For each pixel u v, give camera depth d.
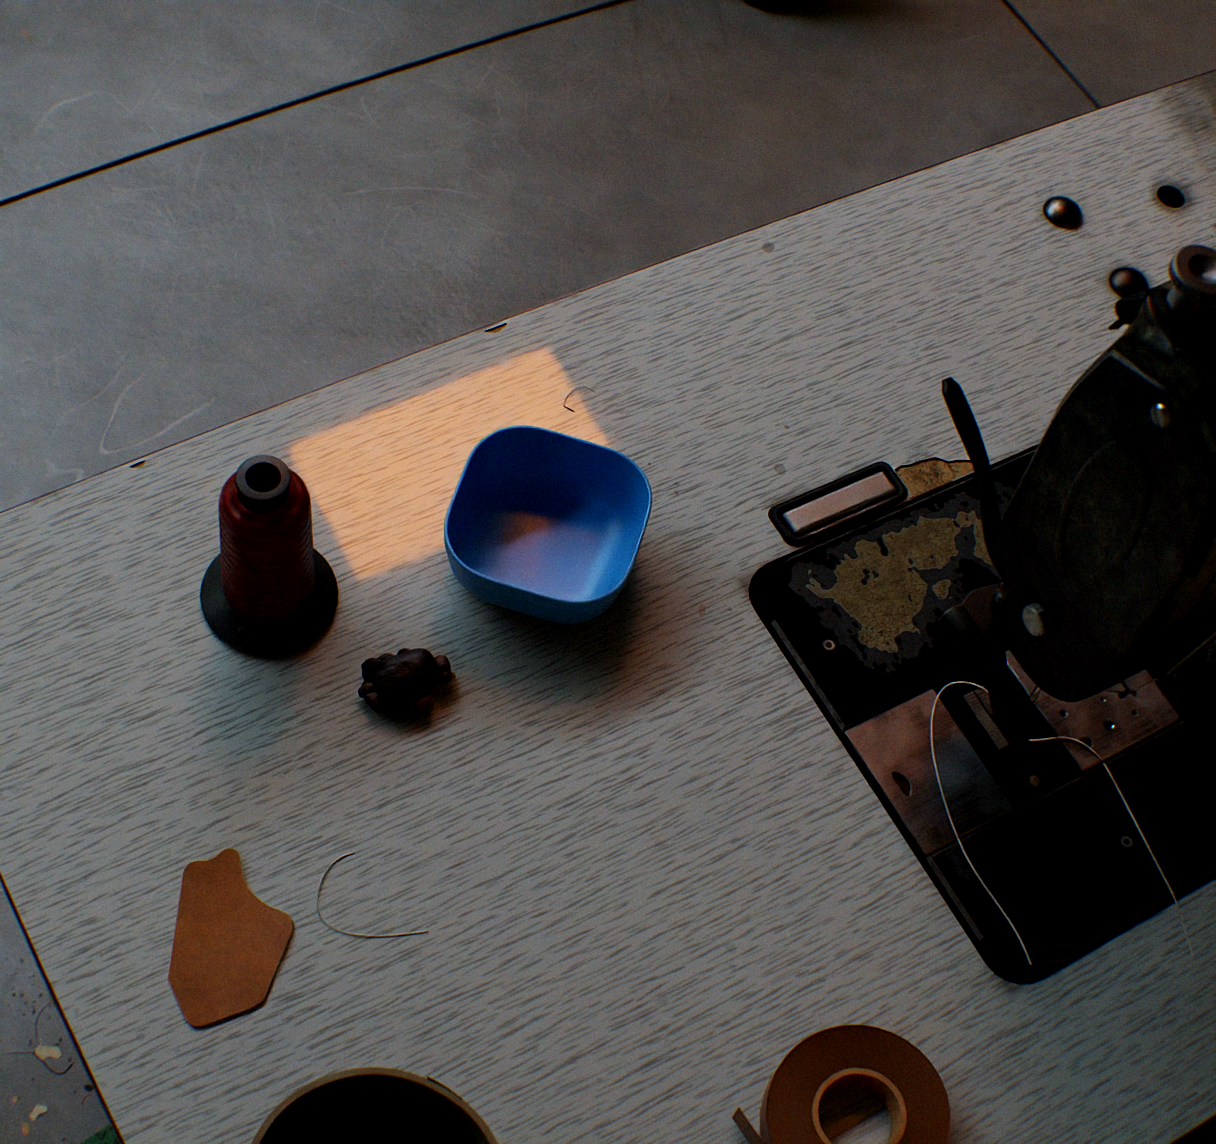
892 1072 0.931
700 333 1.162
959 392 0.934
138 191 2.146
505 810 0.997
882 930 0.986
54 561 1.039
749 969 0.968
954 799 1.023
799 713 1.043
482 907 0.970
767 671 1.054
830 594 1.077
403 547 1.067
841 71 2.358
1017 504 0.901
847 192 2.257
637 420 1.126
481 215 2.179
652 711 1.034
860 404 1.149
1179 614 0.845
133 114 2.203
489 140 2.237
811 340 1.169
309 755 1.000
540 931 0.967
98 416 1.992
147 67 2.242
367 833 0.982
